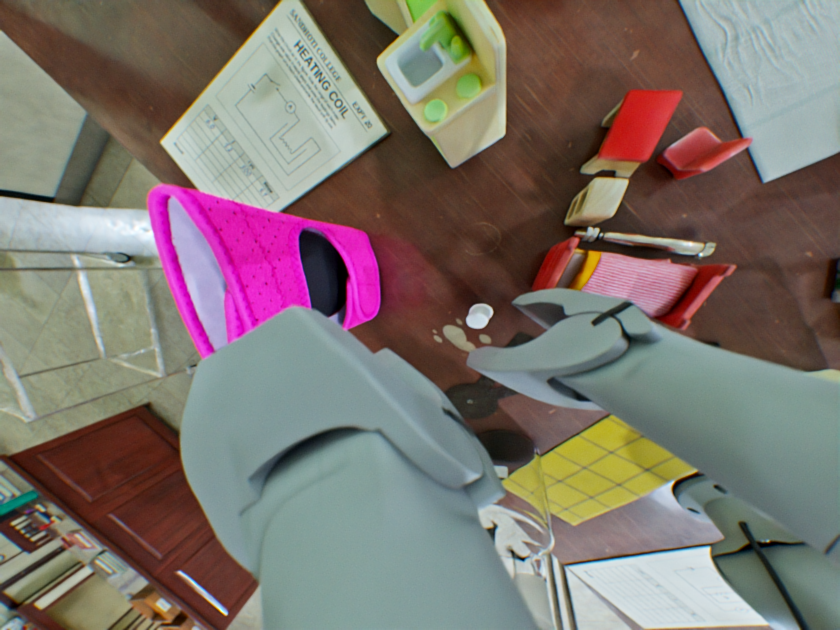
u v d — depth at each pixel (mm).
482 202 308
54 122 1291
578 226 292
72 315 2143
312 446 96
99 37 360
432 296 364
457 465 85
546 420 385
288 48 303
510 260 322
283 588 62
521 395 381
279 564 67
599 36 238
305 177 350
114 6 341
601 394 133
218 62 331
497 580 65
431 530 68
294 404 91
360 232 346
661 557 412
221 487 88
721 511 324
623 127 221
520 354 170
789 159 233
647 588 441
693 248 258
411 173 317
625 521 410
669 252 279
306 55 301
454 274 346
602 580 461
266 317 197
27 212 1849
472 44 189
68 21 364
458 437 108
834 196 234
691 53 227
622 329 134
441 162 305
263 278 193
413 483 76
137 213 1591
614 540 428
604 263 230
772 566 262
